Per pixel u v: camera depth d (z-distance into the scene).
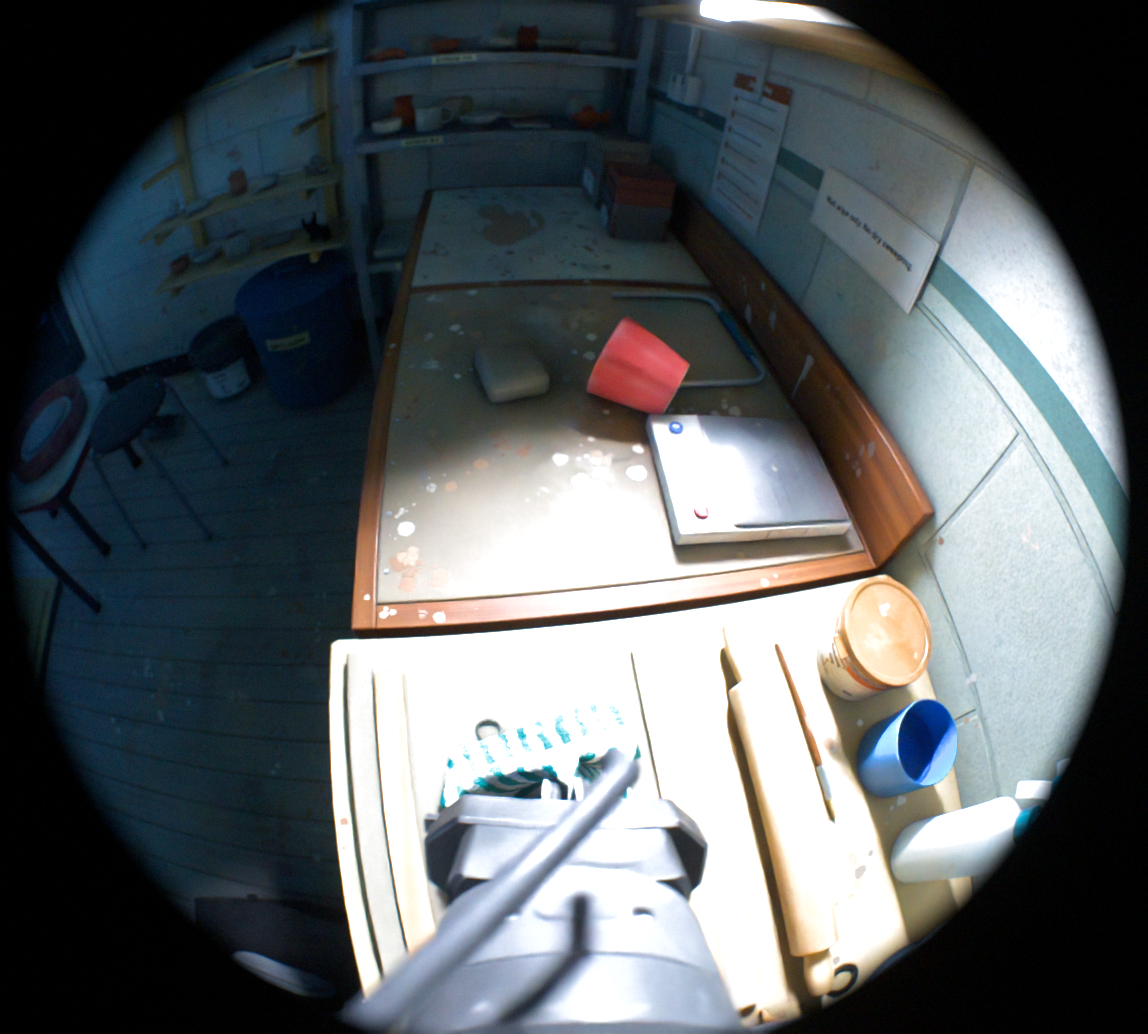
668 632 0.455
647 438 0.616
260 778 0.917
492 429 0.604
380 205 1.428
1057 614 0.270
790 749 0.362
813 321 0.637
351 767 0.355
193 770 0.879
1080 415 0.236
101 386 1.114
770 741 0.367
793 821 0.323
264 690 1.054
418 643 0.442
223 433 1.539
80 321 1.293
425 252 0.881
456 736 0.383
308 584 1.245
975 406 0.372
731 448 0.576
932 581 0.454
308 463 1.487
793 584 0.512
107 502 1.305
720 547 0.530
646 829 0.173
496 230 0.956
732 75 0.641
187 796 0.831
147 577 1.171
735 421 0.605
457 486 0.550
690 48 0.711
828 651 0.429
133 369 1.615
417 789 0.352
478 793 0.293
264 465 1.468
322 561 1.291
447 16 0.898
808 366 0.637
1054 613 0.274
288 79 0.930
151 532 1.266
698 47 0.712
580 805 0.081
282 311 1.256
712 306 0.830
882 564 0.525
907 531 0.473
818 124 0.486
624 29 0.993
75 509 1.006
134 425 0.951
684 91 0.780
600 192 1.037
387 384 0.642
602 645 0.443
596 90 1.205
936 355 0.416
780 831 0.324
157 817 0.763
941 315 0.395
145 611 1.106
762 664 0.453
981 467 0.374
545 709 0.405
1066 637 0.254
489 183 1.455
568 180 1.487
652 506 0.555
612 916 0.095
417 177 1.382
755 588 0.505
